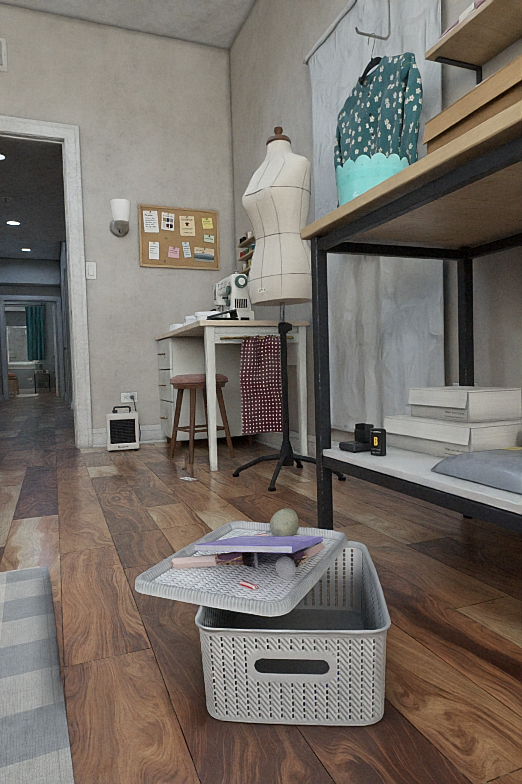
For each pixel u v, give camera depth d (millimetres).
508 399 1330
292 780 644
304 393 2802
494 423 1271
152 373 3731
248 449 3295
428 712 762
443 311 1840
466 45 1559
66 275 7428
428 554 1392
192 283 3820
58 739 725
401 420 1455
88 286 3558
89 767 676
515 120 809
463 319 1674
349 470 1360
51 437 4232
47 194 5425
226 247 3907
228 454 3124
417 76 1758
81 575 1317
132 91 3630
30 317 14894
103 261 3590
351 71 2333
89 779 656
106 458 3110
